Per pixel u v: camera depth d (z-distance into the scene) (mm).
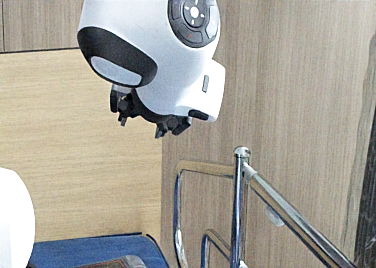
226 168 1215
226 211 1837
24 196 698
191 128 1763
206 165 1320
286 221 986
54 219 1634
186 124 1045
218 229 1847
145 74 848
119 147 1614
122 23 826
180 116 1052
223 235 1854
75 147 1598
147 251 1511
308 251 1905
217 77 956
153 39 818
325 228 1894
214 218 1837
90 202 1637
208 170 1308
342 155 1847
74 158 1604
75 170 1612
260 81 1760
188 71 837
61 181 1613
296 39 1746
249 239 1869
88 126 1590
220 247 1271
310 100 1793
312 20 1740
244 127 1785
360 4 1748
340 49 1770
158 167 1642
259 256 1886
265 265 1896
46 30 1645
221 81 958
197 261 1862
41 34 1645
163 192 1796
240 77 1749
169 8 801
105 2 837
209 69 953
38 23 1638
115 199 1645
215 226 1844
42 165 1597
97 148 1607
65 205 1630
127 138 1612
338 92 1799
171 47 809
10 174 701
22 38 1641
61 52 1539
